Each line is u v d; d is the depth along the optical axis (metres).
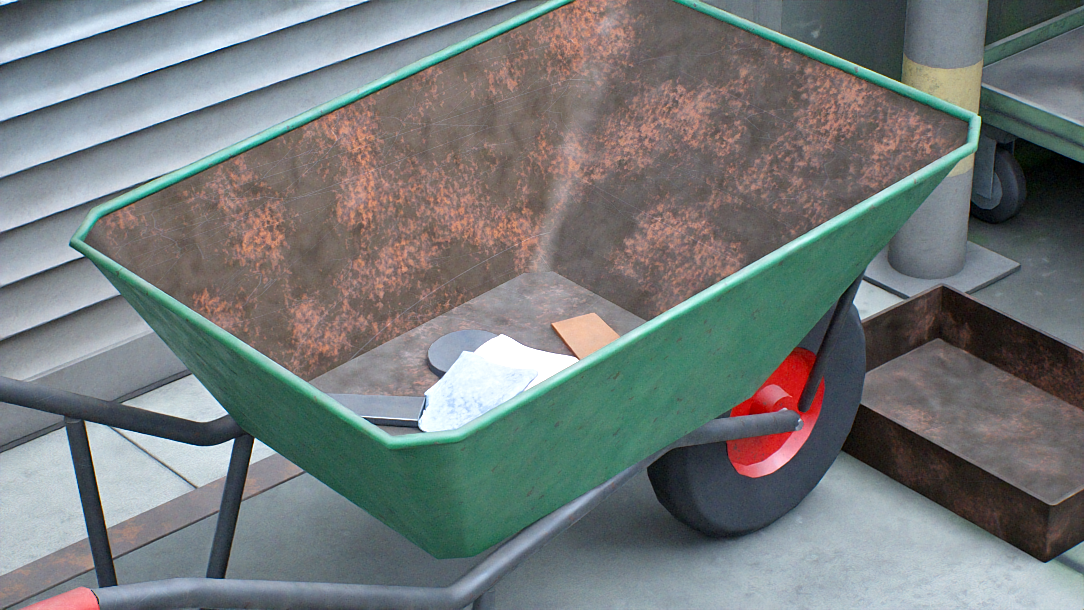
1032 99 3.884
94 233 2.768
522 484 2.598
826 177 2.925
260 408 2.706
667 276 3.013
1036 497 3.182
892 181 2.872
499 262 3.094
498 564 2.650
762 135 2.996
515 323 3.020
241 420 2.832
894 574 3.195
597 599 3.149
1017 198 3.947
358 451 2.523
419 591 2.559
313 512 3.314
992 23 4.066
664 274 3.016
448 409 2.854
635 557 3.227
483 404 2.842
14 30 3.222
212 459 3.423
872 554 3.232
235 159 2.884
